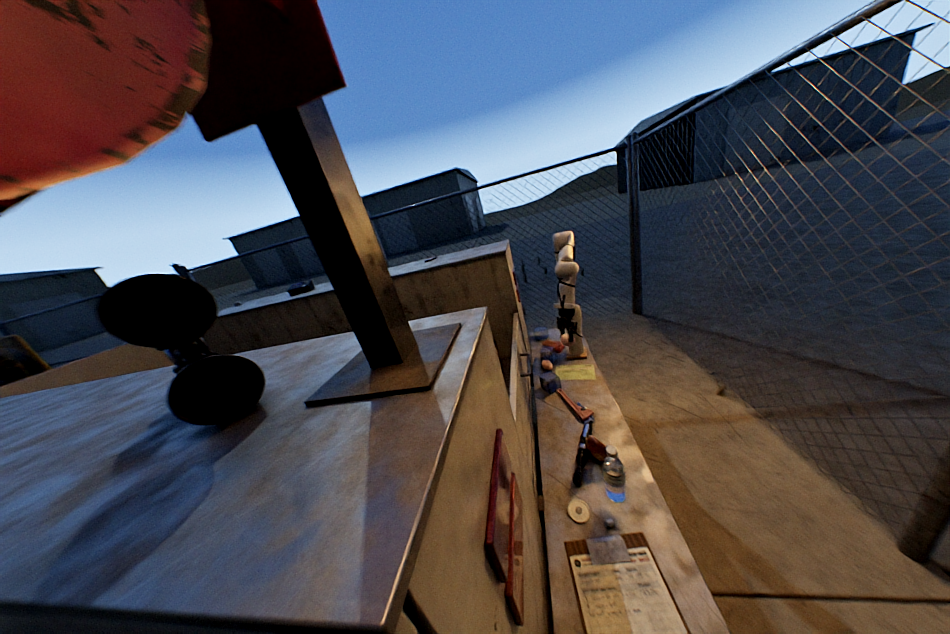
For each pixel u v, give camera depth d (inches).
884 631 31.81
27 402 31.44
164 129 6.03
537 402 51.99
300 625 5.85
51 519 11.04
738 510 45.86
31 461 16.55
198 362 13.81
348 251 13.69
